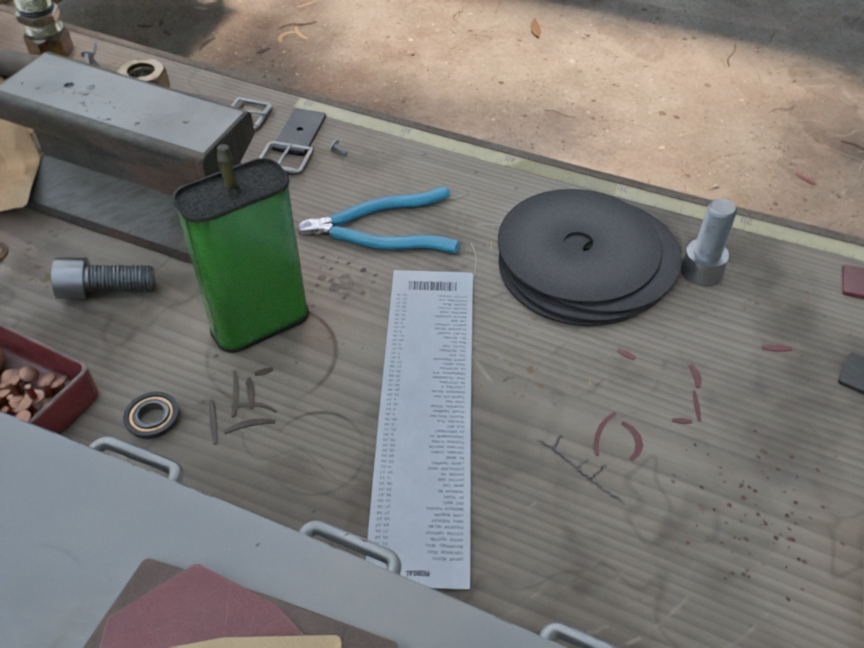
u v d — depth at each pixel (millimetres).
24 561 367
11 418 414
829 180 2022
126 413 573
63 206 698
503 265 670
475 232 702
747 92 2252
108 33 2417
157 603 349
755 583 507
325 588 359
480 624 349
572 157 2079
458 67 2330
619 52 2378
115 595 357
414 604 355
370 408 586
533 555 516
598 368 610
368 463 557
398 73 2310
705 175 2035
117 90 662
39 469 396
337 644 336
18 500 386
